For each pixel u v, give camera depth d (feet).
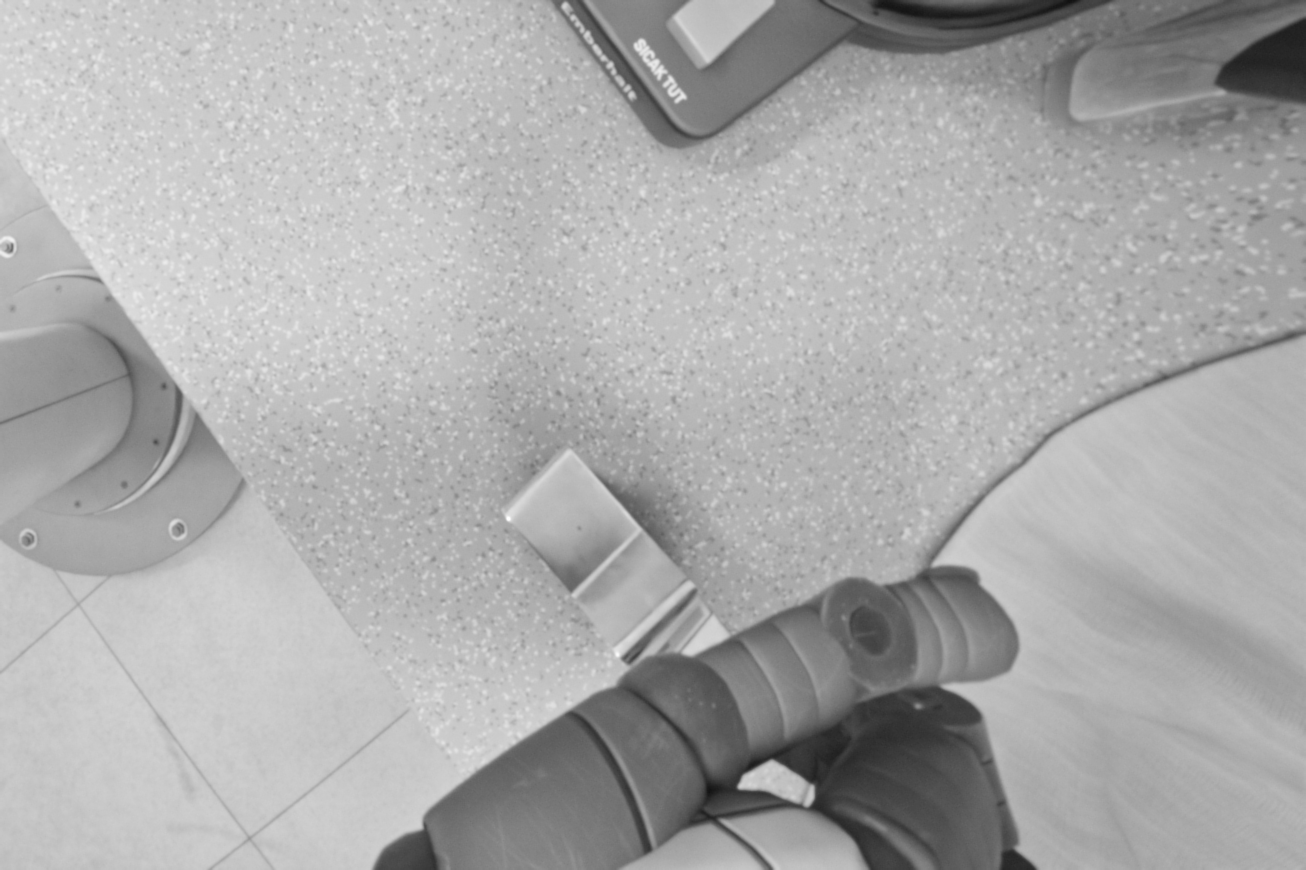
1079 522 0.890
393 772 3.955
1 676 4.082
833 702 0.415
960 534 0.892
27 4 0.971
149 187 0.964
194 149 0.960
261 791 4.000
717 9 0.824
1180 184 0.888
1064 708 0.861
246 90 0.955
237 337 0.959
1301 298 0.886
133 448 3.547
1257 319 0.887
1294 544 0.883
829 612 0.434
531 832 0.355
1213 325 0.889
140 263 0.966
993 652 0.435
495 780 0.385
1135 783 0.890
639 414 0.930
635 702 0.406
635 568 0.740
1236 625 0.878
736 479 0.923
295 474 0.957
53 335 3.133
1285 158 0.884
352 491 0.953
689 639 0.756
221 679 4.005
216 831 4.019
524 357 0.937
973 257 0.900
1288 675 0.857
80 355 3.136
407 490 0.949
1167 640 0.835
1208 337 0.889
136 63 0.963
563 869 0.344
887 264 0.908
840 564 0.916
